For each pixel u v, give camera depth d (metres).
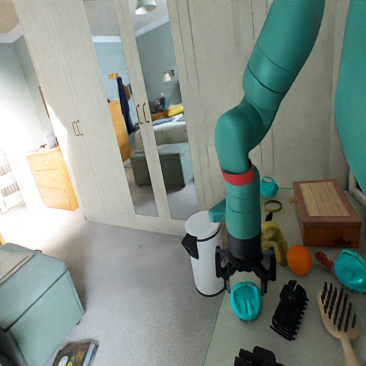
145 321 1.518
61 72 2.269
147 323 1.501
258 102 0.307
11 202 4.319
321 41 1.161
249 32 1.312
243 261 0.479
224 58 1.432
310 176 1.405
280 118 1.383
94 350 1.411
